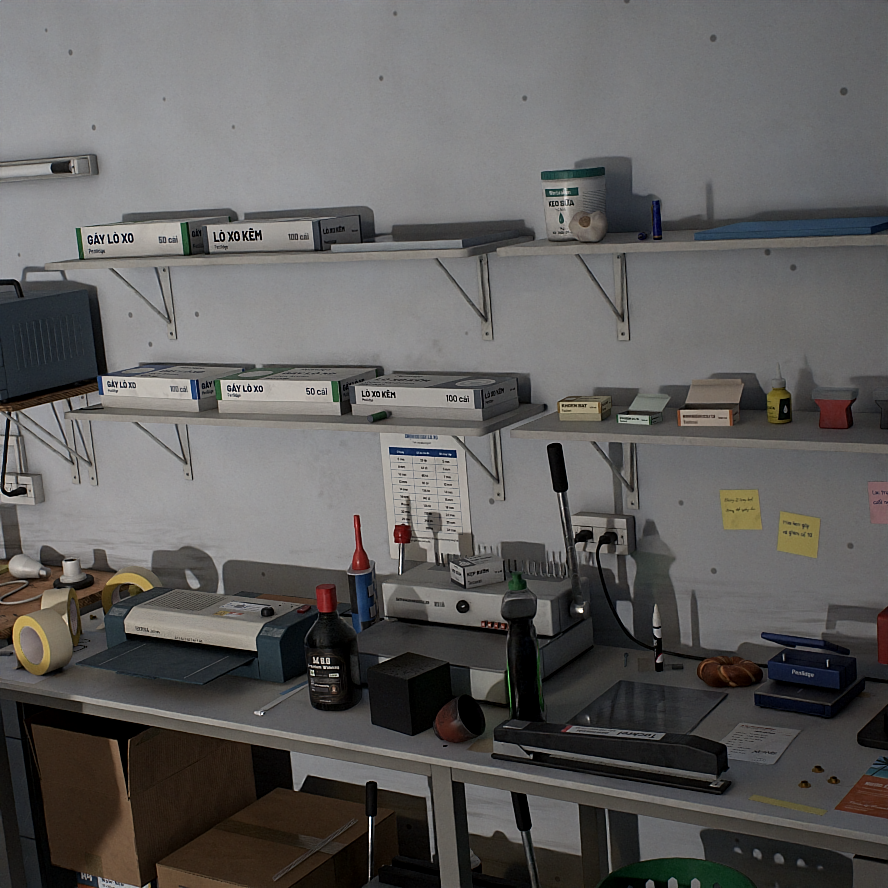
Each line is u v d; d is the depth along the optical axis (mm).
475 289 3089
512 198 3001
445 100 3035
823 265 2702
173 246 3248
